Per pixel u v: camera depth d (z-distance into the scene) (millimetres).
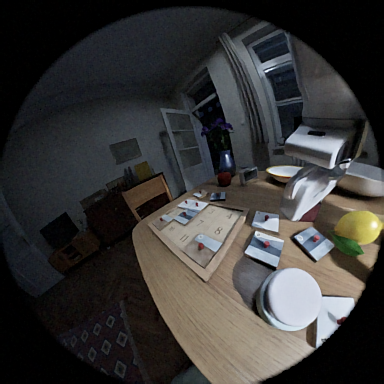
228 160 513
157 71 956
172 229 263
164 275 145
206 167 2342
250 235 170
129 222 1458
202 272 127
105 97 931
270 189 292
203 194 414
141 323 352
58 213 828
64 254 715
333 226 76
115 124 1270
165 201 1886
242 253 143
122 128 1384
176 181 2474
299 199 81
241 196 319
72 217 1026
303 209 88
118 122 1294
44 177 584
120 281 719
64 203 908
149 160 1918
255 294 78
